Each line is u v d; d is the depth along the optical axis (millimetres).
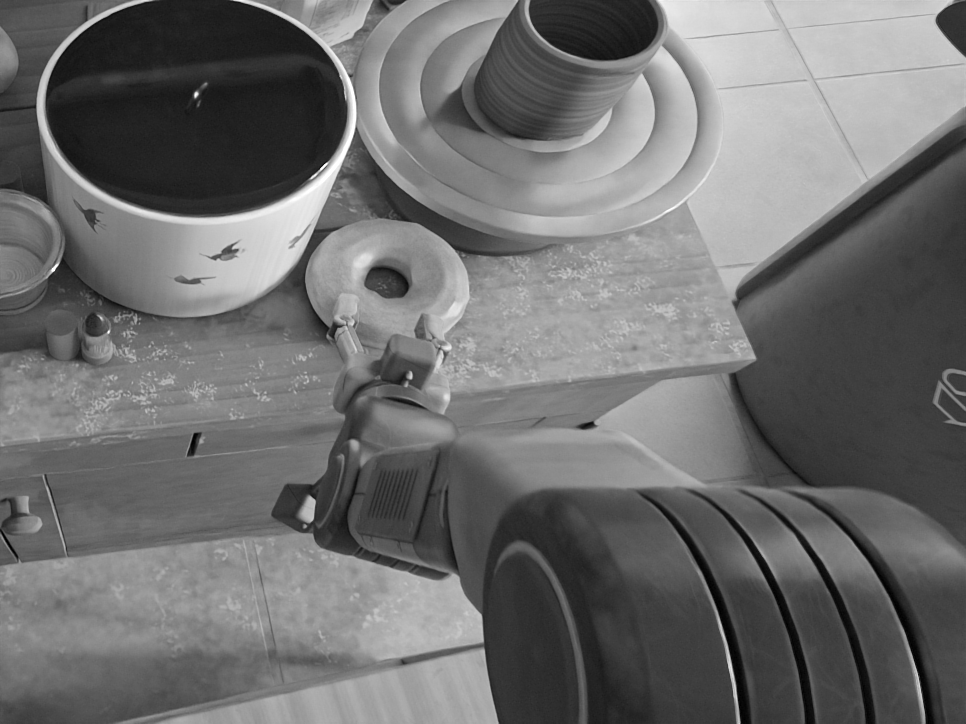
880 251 1252
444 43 738
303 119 640
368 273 783
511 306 771
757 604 213
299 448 924
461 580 331
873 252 1266
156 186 621
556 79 636
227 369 752
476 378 747
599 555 222
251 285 726
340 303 703
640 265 784
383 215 804
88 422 735
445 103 716
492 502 306
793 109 1774
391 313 730
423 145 701
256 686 1390
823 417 1386
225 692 1387
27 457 837
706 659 208
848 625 211
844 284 1314
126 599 1439
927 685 207
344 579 1448
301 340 761
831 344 1337
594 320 765
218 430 760
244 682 1392
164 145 633
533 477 299
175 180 622
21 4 896
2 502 996
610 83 634
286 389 745
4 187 762
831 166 1726
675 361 751
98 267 722
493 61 673
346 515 499
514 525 257
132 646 1413
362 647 1410
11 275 768
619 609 213
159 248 651
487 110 702
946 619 211
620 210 679
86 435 733
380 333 728
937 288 1158
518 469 307
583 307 770
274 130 637
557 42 714
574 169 692
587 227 674
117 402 742
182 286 704
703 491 246
